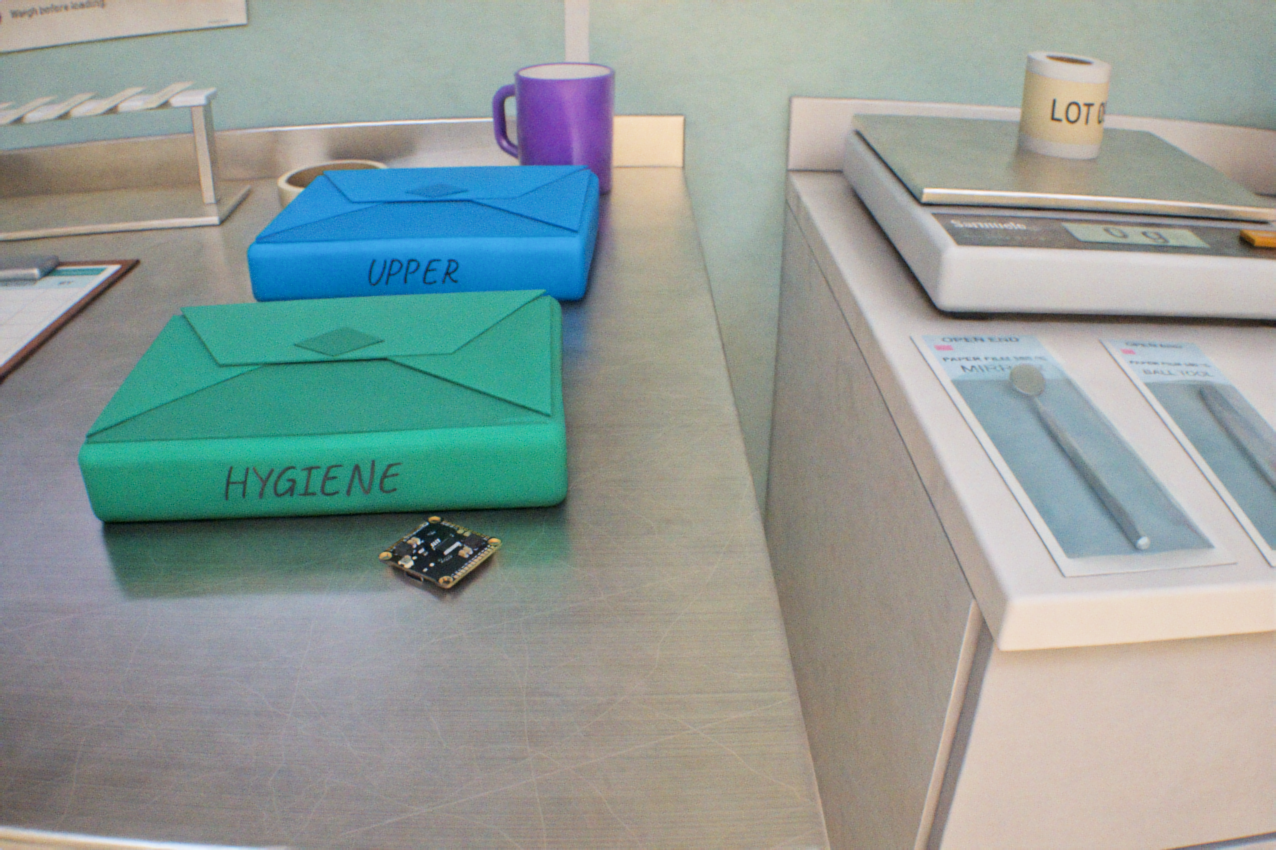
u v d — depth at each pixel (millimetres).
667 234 759
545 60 942
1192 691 494
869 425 685
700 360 578
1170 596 436
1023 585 439
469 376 463
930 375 613
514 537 431
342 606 389
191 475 418
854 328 724
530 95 793
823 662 844
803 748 332
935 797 547
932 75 964
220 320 515
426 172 741
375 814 303
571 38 931
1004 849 544
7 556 406
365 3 905
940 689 528
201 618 379
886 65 958
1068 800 527
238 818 297
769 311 1077
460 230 635
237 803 302
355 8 906
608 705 348
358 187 710
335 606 389
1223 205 720
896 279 747
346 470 426
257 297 636
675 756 328
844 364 759
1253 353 657
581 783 317
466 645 372
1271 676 494
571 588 403
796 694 356
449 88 949
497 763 324
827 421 824
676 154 918
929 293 682
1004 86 971
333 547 422
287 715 337
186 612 381
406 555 408
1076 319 694
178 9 887
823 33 942
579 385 550
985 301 663
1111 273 657
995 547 464
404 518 441
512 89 838
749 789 316
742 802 312
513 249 624
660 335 605
